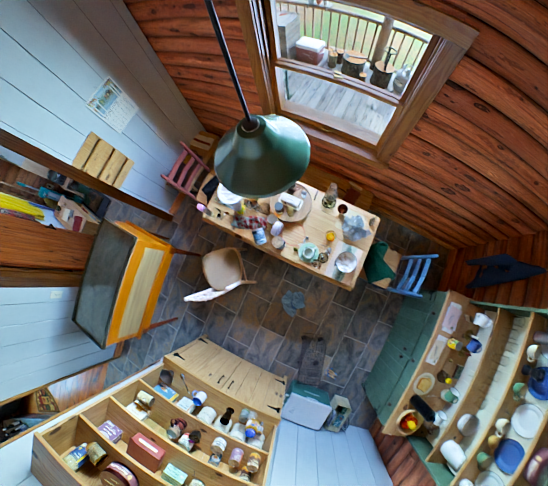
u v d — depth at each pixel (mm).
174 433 907
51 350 1058
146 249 1382
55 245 1315
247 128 518
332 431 1763
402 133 1139
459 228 1850
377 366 1946
